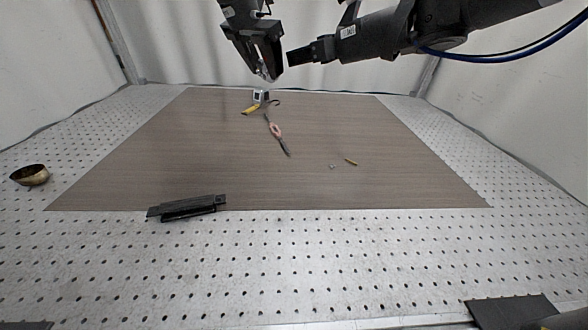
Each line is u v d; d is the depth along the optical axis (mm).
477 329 235
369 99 957
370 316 264
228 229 353
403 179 496
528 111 589
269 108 789
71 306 249
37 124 566
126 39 843
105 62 787
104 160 476
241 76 971
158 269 292
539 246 367
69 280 272
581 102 487
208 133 607
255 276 295
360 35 258
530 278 318
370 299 280
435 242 360
